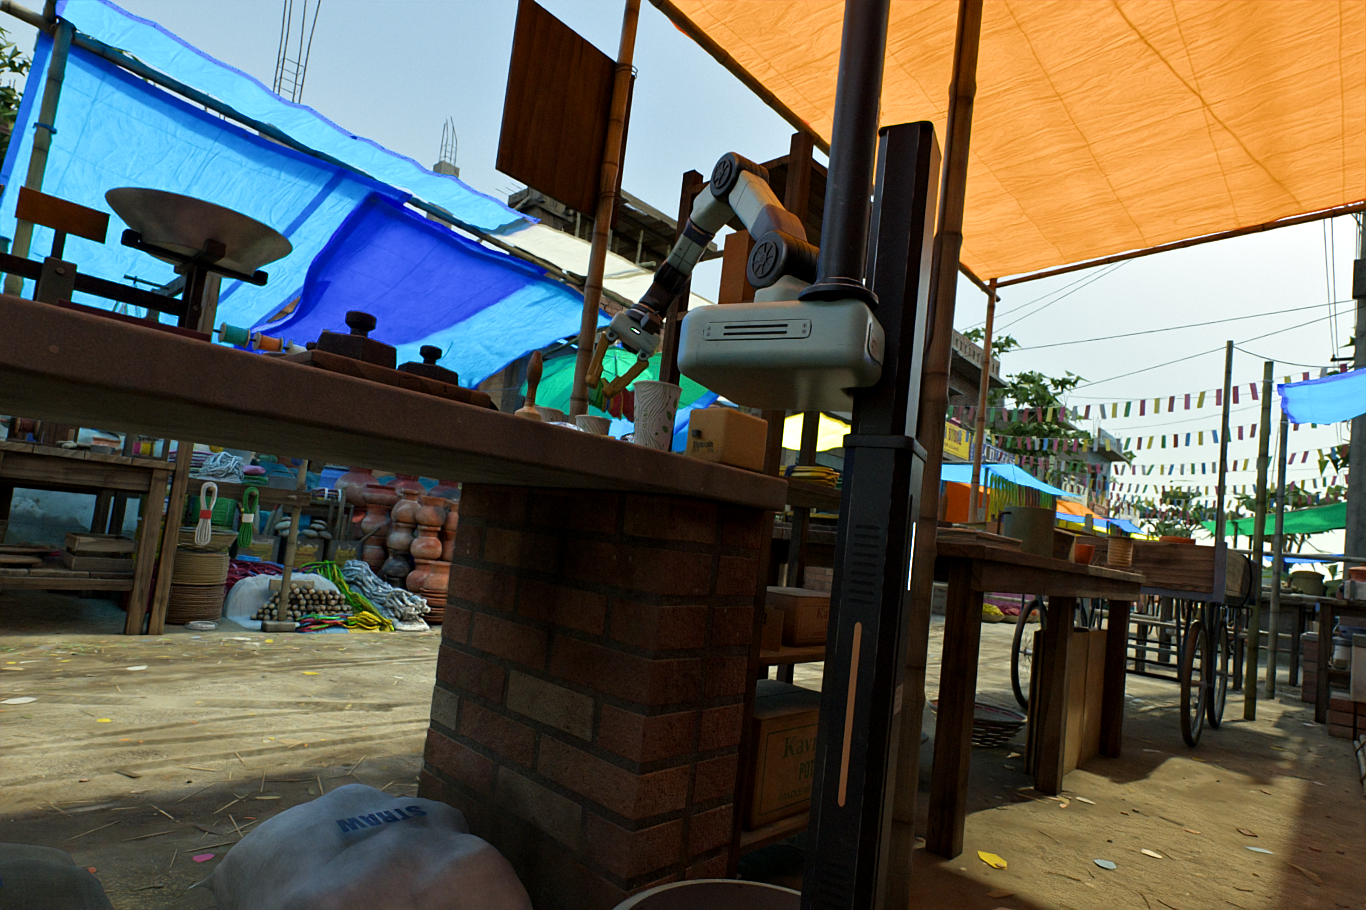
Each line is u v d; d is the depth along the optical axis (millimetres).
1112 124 2503
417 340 6016
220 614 3824
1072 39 2116
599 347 1222
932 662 5443
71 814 1506
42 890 841
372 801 1225
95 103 3381
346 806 1166
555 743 1247
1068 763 2708
